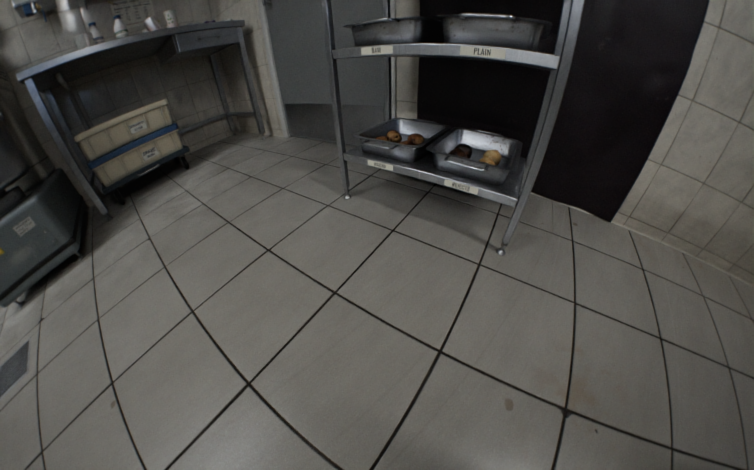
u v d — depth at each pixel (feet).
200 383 1.309
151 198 3.585
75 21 1.966
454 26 1.338
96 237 2.718
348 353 1.539
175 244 2.499
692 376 0.943
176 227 2.781
